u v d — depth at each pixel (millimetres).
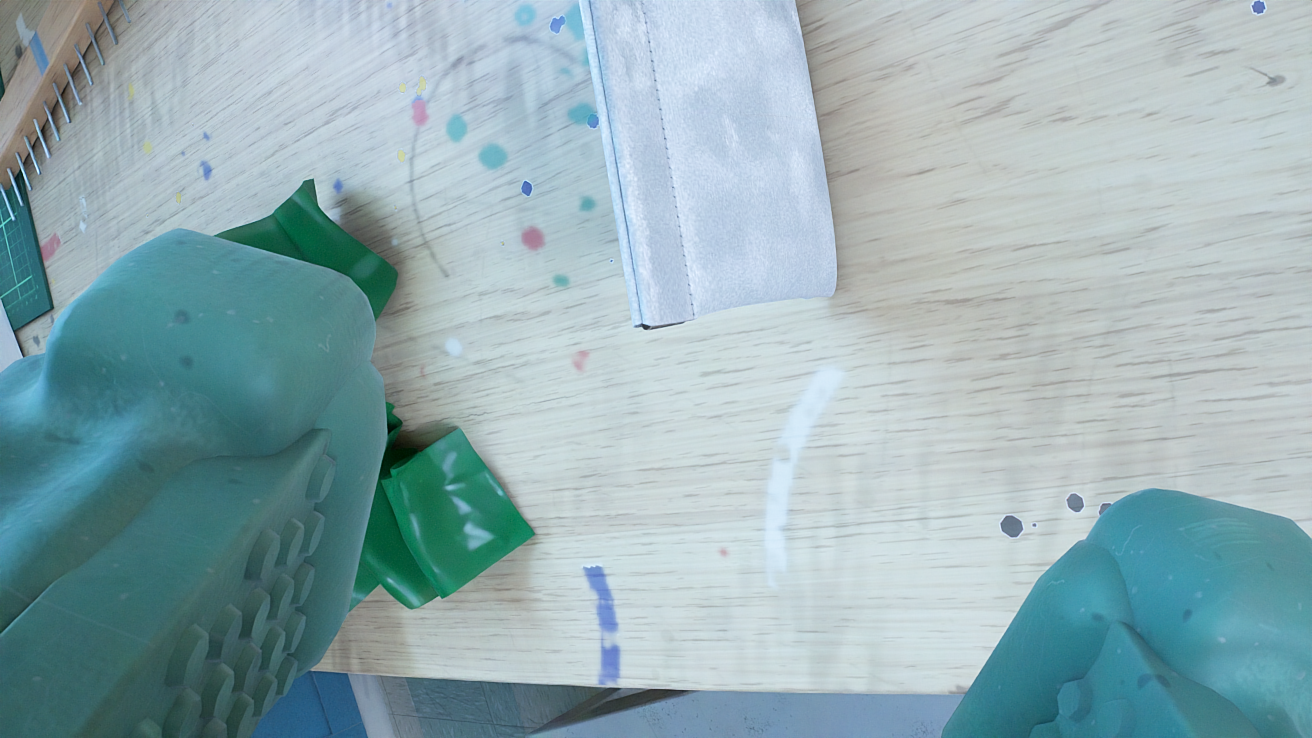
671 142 261
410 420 455
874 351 316
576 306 385
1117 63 258
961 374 300
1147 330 266
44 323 689
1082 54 263
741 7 281
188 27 516
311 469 56
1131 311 268
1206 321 256
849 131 308
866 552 329
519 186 392
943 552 313
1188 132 251
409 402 453
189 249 57
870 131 304
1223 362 256
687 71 265
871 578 329
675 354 361
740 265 275
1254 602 57
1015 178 280
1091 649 63
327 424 58
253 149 495
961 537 308
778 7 296
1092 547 67
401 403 457
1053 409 285
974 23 279
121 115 573
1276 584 58
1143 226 262
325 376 56
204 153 524
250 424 52
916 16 289
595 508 397
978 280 292
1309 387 244
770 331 337
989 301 291
